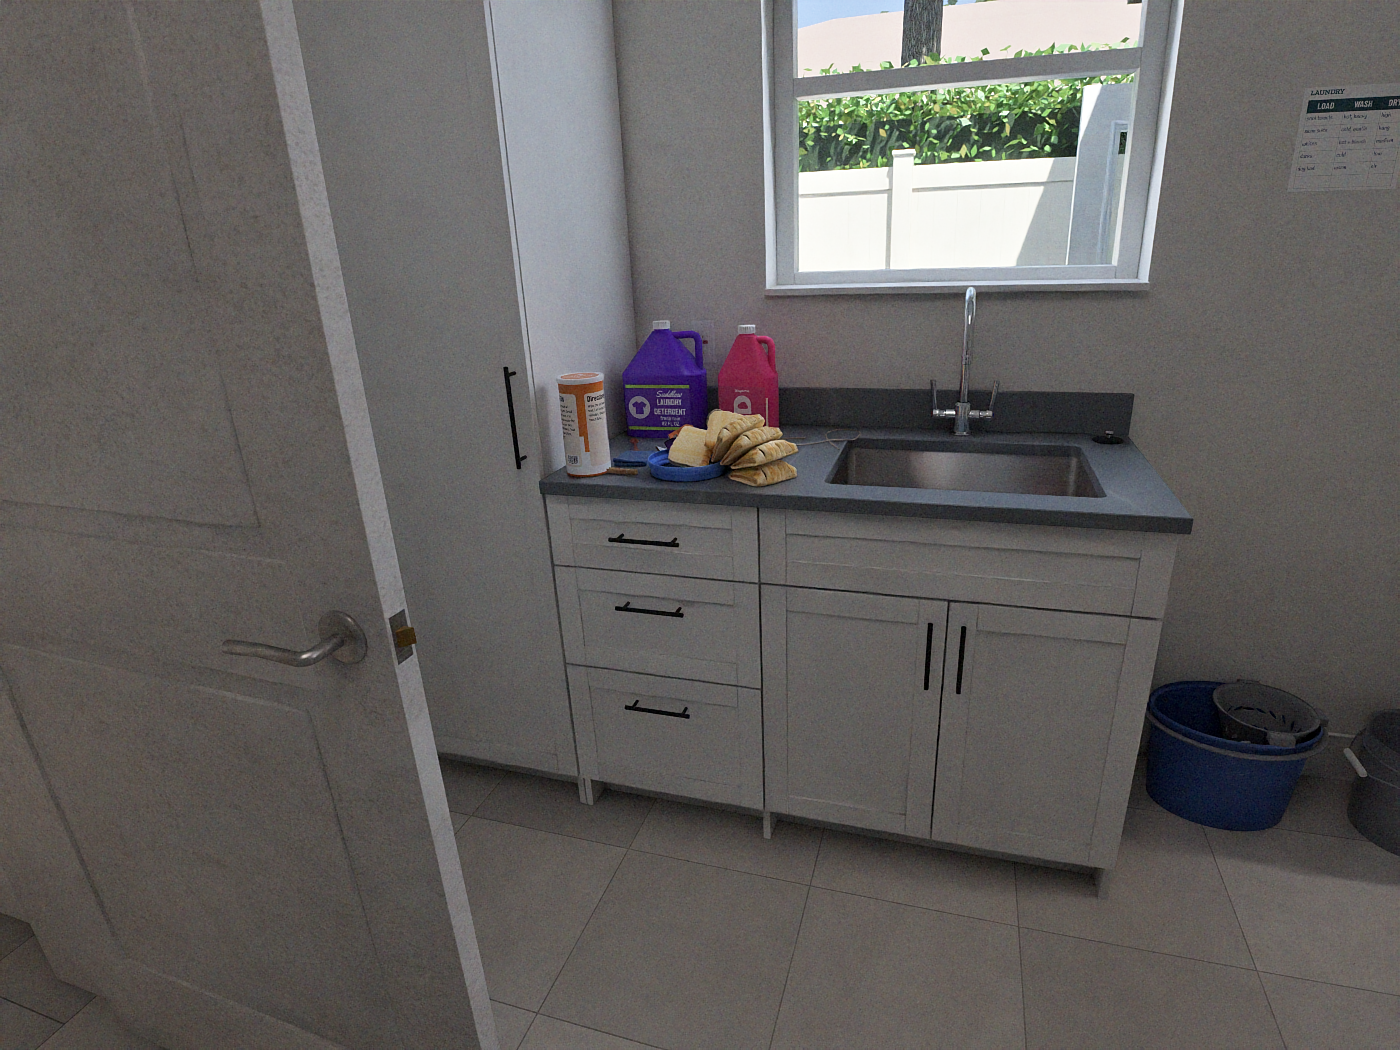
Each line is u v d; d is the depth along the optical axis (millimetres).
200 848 1089
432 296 1616
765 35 1818
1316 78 1512
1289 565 1842
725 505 1554
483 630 1897
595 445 1661
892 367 1964
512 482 1719
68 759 1134
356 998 1088
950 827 1683
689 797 1997
